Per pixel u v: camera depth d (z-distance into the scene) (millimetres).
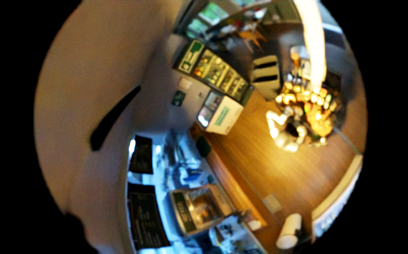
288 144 584
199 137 2229
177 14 638
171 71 1849
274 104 1659
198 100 2476
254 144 1875
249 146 1966
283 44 1388
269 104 1765
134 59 686
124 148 1476
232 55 3190
